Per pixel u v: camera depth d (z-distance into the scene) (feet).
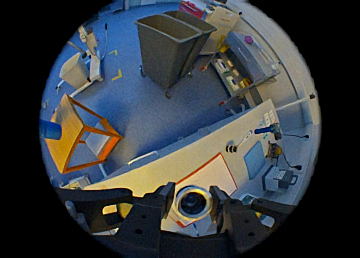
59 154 0.996
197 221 1.114
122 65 4.222
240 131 1.474
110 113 3.808
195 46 2.522
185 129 4.376
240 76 4.399
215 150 1.335
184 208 0.231
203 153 1.294
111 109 3.840
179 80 4.691
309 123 1.697
